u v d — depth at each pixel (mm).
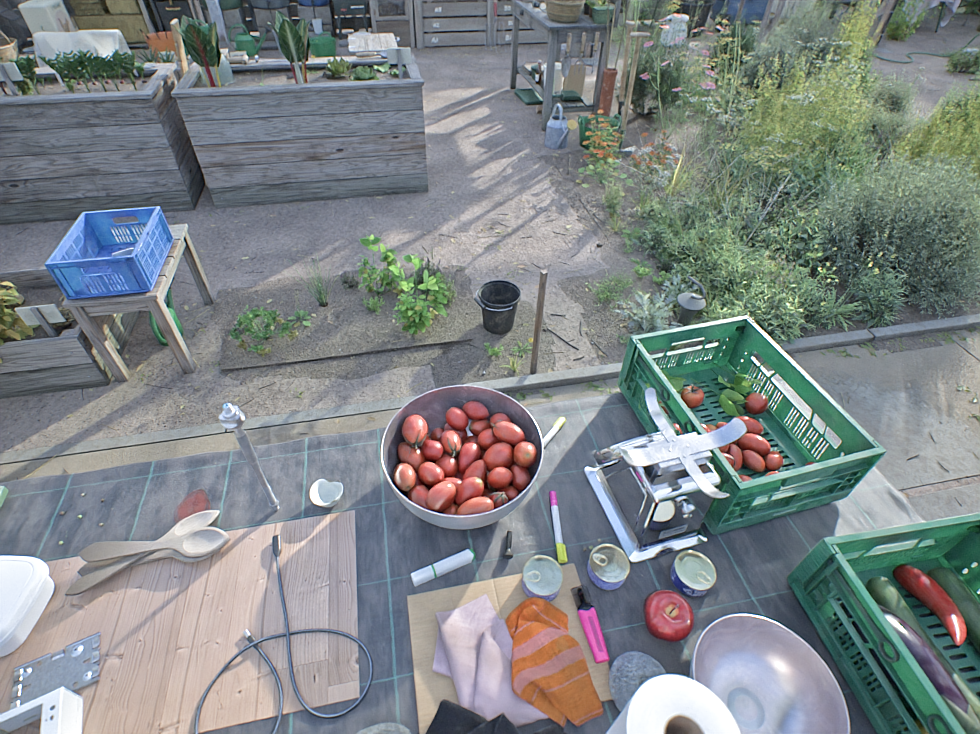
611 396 1232
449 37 6559
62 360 2162
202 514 989
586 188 3767
